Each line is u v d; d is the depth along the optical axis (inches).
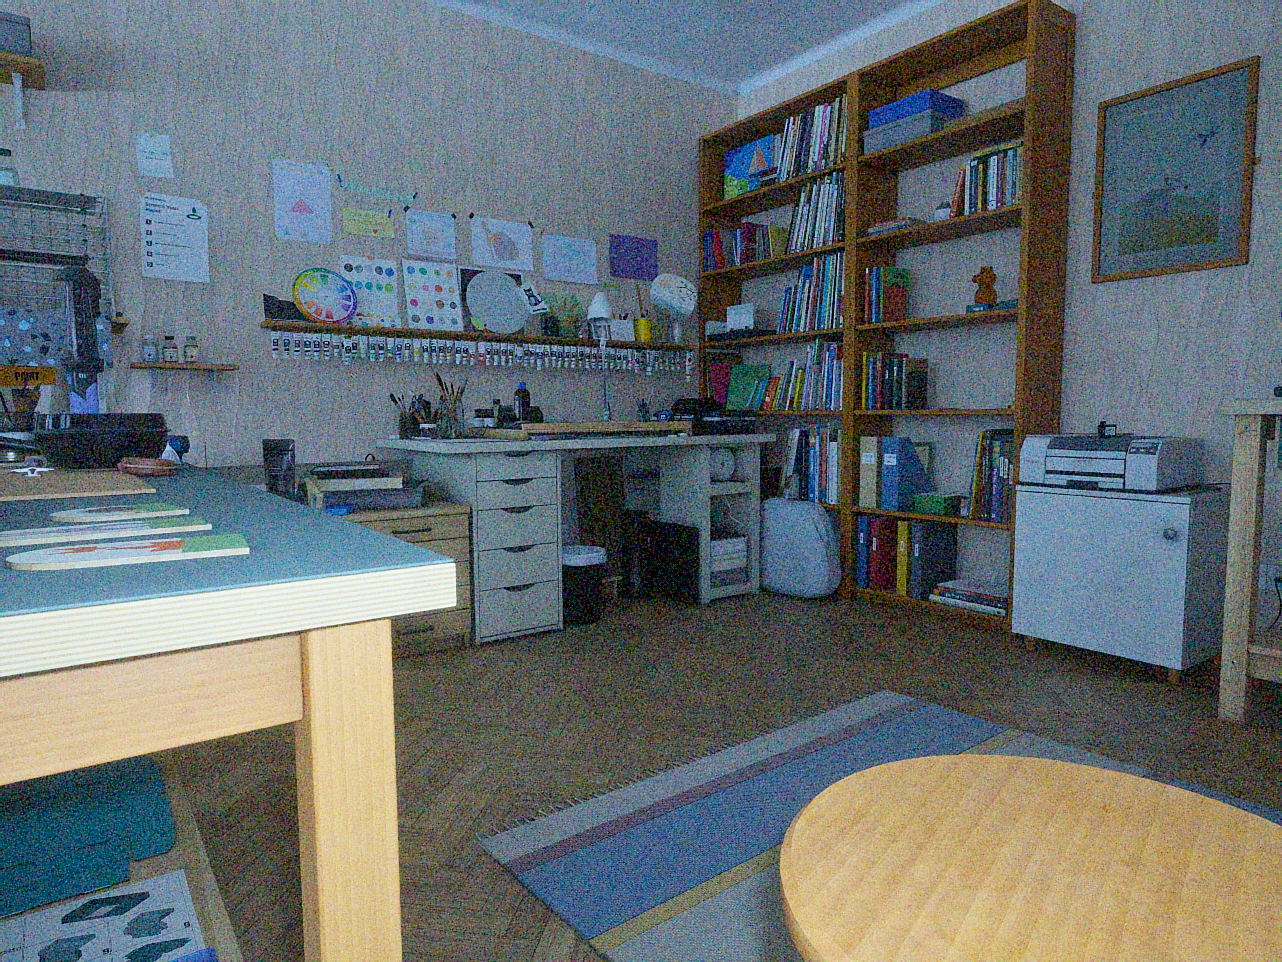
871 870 16.63
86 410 58.72
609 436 127.08
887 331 140.45
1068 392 120.51
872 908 15.35
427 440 117.43
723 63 160.88
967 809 19.17
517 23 142.06
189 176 114.36
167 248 113.21
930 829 18.27
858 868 16.70
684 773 73.18
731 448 147.49
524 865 58.44
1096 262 115.46
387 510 107.69
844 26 145.66
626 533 142.24
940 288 136.79
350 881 17.64
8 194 94.88
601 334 148.60
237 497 30.50
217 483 36.69
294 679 17.14
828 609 134.22
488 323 139.65
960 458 135.53
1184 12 105.71
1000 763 21.59
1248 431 82.34
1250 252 101.38
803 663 105.64
